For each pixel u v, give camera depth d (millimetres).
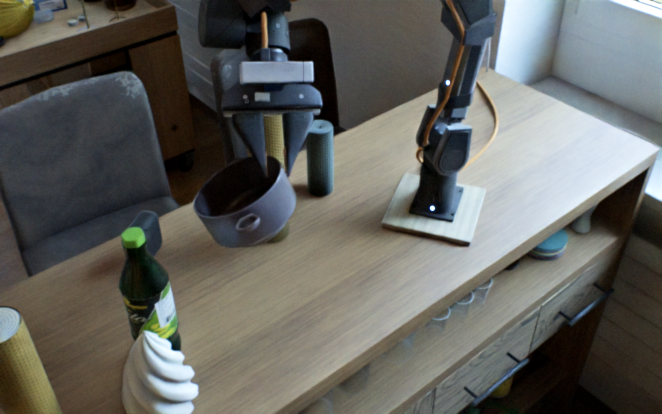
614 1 1616
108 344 999
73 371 962
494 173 1321
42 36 2577
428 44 1827
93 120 1701
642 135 1629
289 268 1121
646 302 1719
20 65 2396
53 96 1648
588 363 1968
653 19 1559
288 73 853
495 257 1139
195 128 3439
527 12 1652
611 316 1828
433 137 1133
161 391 833
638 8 1581
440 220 1196
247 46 910
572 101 1753
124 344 999
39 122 1635
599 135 1423
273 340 1004
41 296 1074
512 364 1433
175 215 1227
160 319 896
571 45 1777
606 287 1603
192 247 1161
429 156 1136
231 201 951
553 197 1263
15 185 1647
